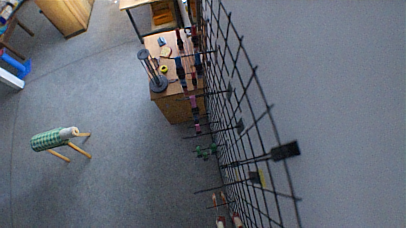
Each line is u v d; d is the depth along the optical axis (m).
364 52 0.109
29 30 2.852
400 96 0.084
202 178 1.885
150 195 1.846
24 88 2.483
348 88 0.140
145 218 1.764
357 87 0.128
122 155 2.003
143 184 1.888
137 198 1.839
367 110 0.120
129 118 2.149
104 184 1.898
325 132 0.191
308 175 0.244
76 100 2.289
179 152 1.988
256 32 0.319
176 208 1.792
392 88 0.090
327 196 0.197
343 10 0.115
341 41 0.132
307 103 0.220
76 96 2.312
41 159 2.022
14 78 2.268
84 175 1.937
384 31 0.084
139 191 1.864
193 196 1.827
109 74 2.389
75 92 2.337
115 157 1.999
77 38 2.740
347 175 0.157
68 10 2.207
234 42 0.472
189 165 1.937
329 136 0.184
